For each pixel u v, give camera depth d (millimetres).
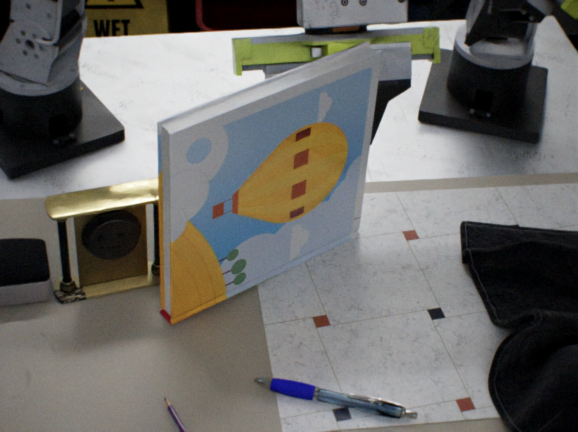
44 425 947
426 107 1365
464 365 1021
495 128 1348
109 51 1441
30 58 1215
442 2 1032
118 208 997
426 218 1165
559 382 940
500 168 1310
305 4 947
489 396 996
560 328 996
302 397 975
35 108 1248
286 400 980
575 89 1438
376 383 1000
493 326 1058
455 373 1013
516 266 1093
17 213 1138
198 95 1382
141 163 1281
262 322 1047
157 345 1020
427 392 995
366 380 1001
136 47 1451
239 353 1018
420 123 1366
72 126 1291
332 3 950
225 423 960
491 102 1357
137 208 1022
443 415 977
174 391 982
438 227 1156
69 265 1038
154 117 1345
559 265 1072
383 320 1056
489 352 1034
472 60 1332
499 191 1204
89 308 1048
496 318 1059
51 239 1113
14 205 1147
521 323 1026
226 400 978
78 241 1024
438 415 977
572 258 1061
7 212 1138
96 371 993
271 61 1028
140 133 1321
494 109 1364
